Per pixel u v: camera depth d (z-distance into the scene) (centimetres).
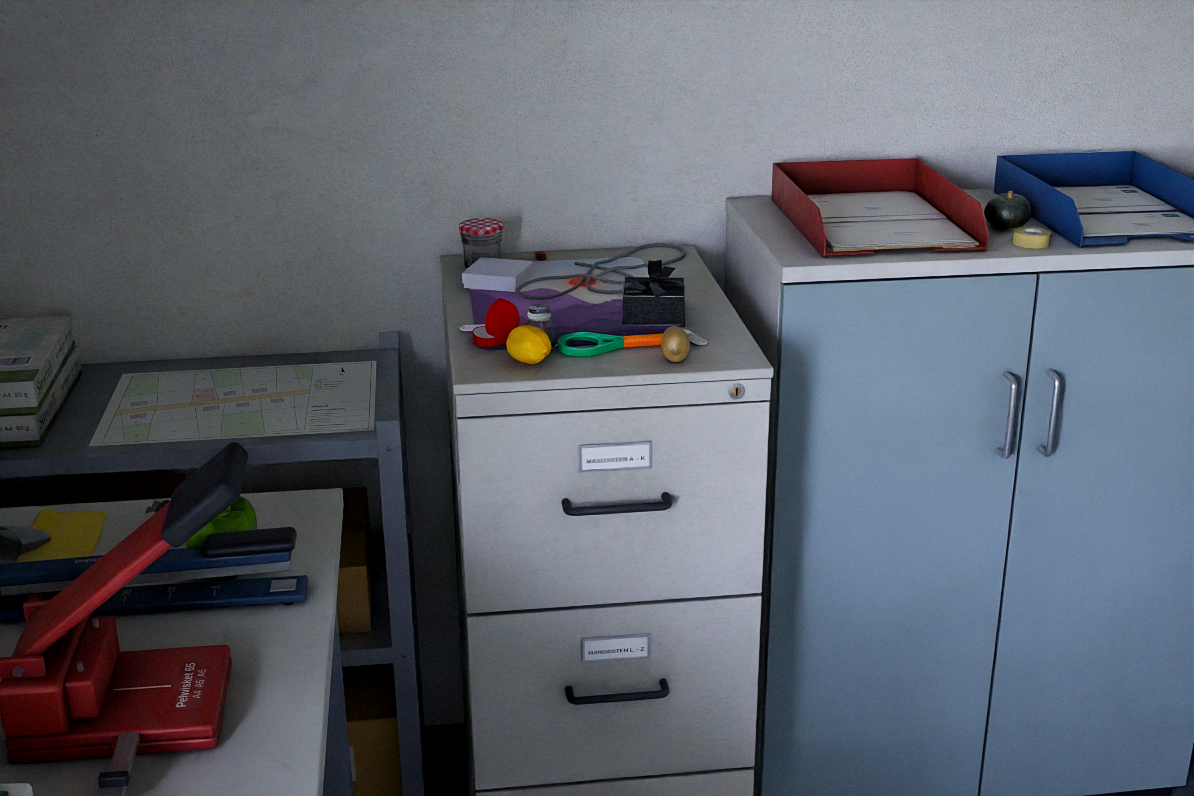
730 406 201.2
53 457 212.8
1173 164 262.4
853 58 247.7
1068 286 222.9
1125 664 251.6
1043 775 258.6
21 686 135.3
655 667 215.8
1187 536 243.1
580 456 200.9
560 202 250.8
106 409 229.3
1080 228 223.2
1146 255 222.1
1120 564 243.5
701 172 251.9
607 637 212.5
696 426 201.7
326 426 222.5
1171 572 245.5
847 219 234.6
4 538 180.1
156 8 230.4
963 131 255.1
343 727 202.2
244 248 246.8
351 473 265.0
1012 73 252.2
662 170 250.9
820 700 246.2
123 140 237.5
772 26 243.9
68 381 234.0
